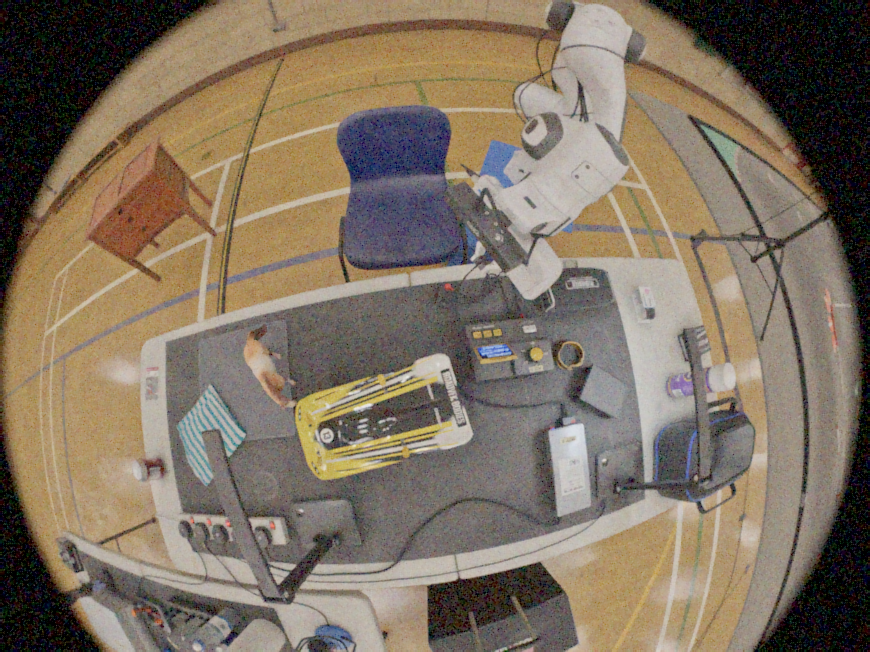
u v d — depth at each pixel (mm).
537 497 691
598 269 702
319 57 1936
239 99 1843
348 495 688
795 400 1475
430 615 1040
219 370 720
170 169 1063
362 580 659
